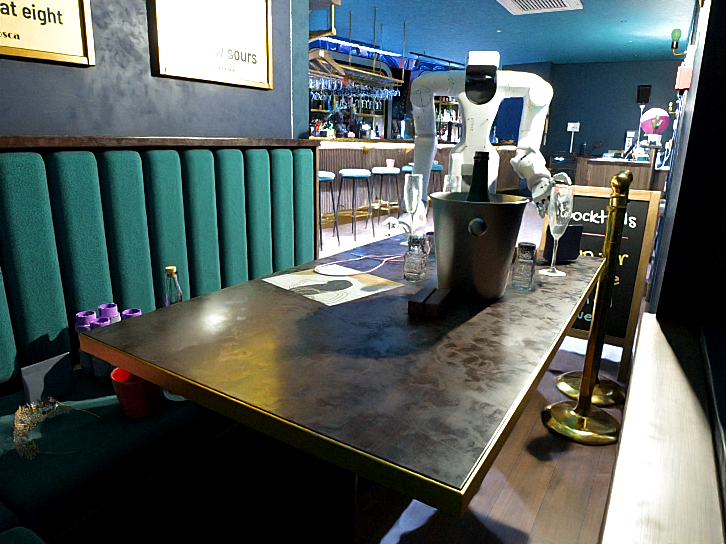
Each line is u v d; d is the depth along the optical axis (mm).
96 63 1333
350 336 810
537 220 7094
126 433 992
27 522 801
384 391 633
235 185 1668
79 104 1313
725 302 1076
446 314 924
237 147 1781
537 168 1550
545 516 1410
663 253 1633
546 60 9387
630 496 610
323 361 716
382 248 1483
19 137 1072
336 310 932
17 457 900
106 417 1046
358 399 612
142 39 1436
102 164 1274
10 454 908
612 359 2481
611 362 2445
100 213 1281
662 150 9071
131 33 1403
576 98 9673
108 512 946
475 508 1440
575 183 9564
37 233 1147
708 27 1078
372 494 1493
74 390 1153
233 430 1224
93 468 895
